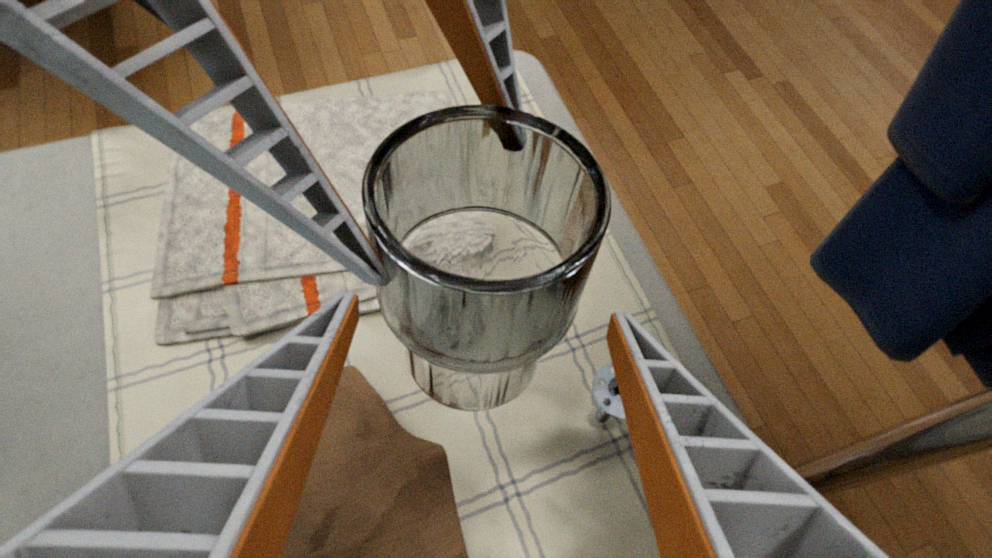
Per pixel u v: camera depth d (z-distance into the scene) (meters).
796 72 1.691
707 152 1.523
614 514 0.372
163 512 0.097
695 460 0.113
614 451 0.389
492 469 0.381
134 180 0.477
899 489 1.129
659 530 0.111
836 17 1.823
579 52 1.683
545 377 0.414
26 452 0.372
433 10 0.195
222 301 0.420
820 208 1.453
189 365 0.404
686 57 1.697
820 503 0.100
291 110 0.492
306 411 0.111
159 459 0.099
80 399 0.390
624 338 0.148
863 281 0.466
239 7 1.691
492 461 0.383
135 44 1.593
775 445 1.156
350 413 0.357
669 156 1.509
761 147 1.542
